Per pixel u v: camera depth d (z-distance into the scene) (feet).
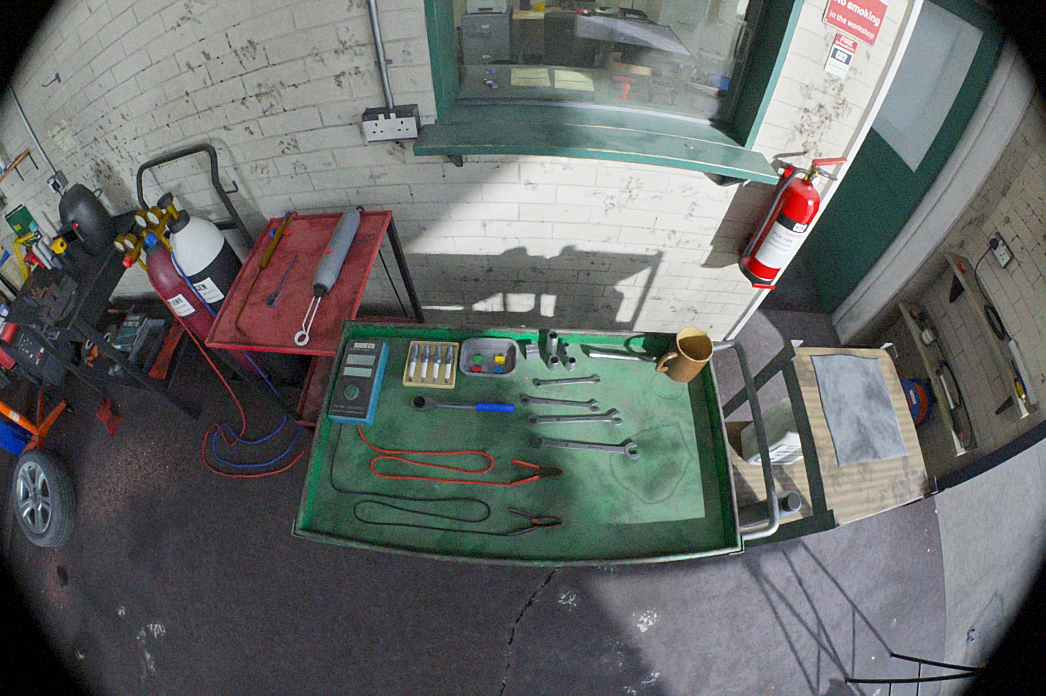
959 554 3.208
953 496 3.880
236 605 3.423
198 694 2.451
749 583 3.798
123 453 4.338
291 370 4.913
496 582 3.971
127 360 3.420
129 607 2.886
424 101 2.891
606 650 3.479
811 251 6.642
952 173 2.869
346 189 3.664
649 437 2.317
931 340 3.760
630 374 2.565
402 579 3.935
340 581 3.844
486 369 2.566
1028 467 3.601
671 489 2.128
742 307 5.085
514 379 2.539
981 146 2.210
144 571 3.326
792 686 2.835
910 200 3.780
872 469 1.686
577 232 4.139
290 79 2.568
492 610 3.777
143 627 2.782
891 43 1.715
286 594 3.646
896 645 2.705
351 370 2.417
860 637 2.997
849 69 2.098
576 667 3.370
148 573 3.329
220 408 5.025
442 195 3.766
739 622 3.518
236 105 2.673
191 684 2.513
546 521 2.040
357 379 2.384
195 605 3.269
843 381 2.034
